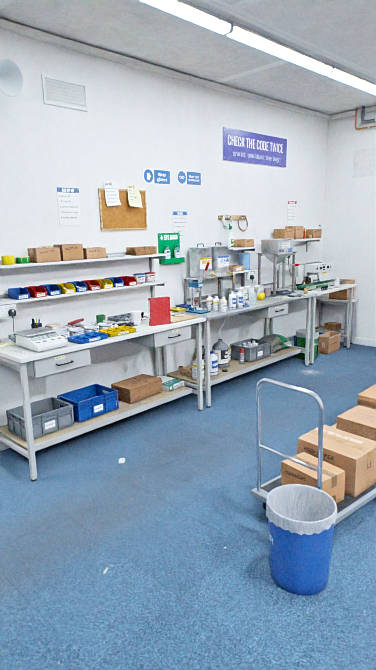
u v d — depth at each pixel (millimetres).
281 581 2309
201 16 3308
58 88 3790
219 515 2908
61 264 4021
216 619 2149
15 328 3808
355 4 3337
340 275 6940
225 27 3489
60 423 3700
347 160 6582
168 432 4101
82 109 3952
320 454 2451
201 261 4899
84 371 4336
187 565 2490
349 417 3519
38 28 3578
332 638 2042
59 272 4018
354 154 6503
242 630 2089
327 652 1978
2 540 2737
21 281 3790
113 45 3926
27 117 3650
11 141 3588
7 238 3663
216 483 3268
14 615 2208
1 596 2323
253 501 3046
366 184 6460
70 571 2473
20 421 3527
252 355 5407
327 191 6857
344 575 2397
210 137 5077
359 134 6413
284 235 5952
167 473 3418
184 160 4856
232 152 5339
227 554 2565
